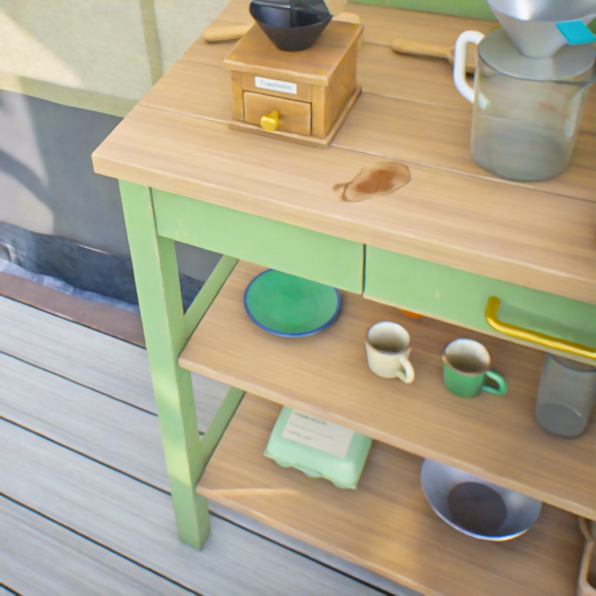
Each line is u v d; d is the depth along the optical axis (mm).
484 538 1338
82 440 1805
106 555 1601
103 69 1725
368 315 1302
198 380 1884
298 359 1256
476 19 1208
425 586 1295
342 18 1182
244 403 1594
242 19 1301
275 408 1576
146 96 1172
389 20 1239
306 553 1553
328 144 1024
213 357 1281
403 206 932
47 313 2120
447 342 1243
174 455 1434
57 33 1734
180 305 1261
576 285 826
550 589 1267
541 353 1206
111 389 1897
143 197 1109
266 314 1326
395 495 1414
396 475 1441
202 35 1280
